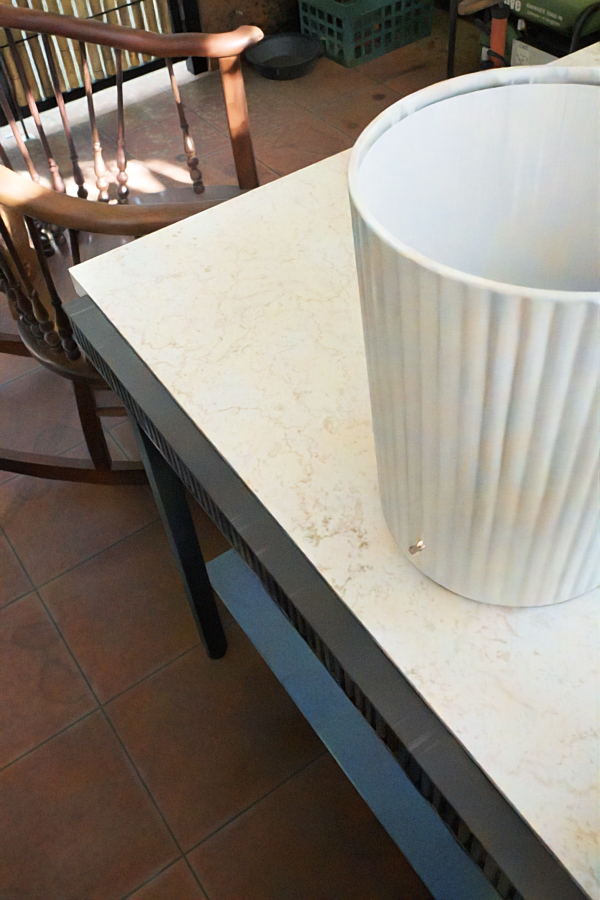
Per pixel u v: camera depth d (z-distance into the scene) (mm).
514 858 508
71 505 1803
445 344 433
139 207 1241
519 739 553
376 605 627
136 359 834
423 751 555
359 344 820
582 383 420
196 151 2756
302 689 1239
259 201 1000
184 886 1288
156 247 953
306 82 3021
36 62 2788
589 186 571
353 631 617
